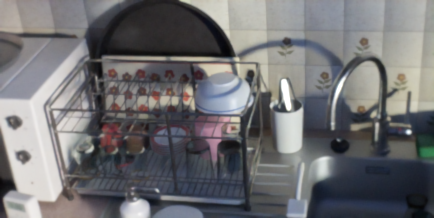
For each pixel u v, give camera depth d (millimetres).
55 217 1626
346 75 1542
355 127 1871
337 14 1718
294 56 1798
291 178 1707
